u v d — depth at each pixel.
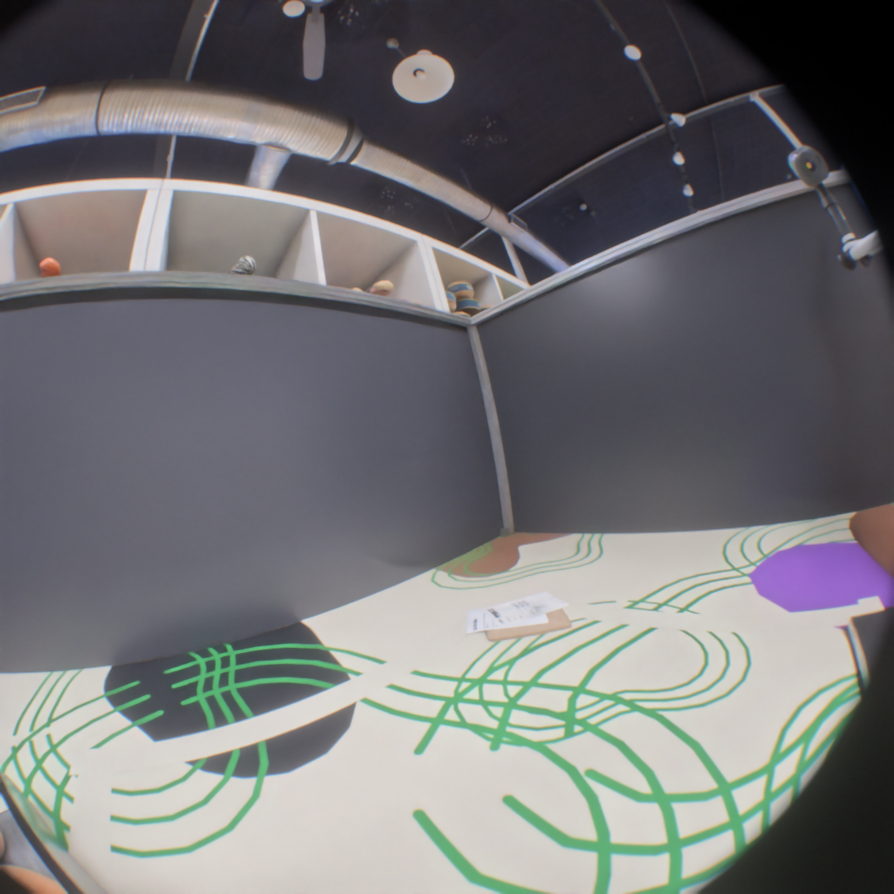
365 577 0.529
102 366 0.349
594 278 0.502
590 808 0.075
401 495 0.595
